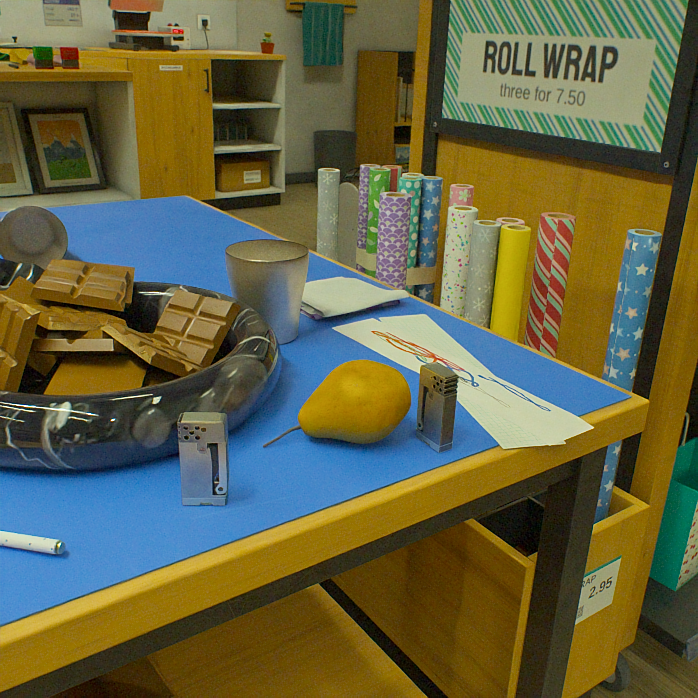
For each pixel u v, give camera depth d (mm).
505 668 1052
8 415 509
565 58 1123
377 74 5395
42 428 507
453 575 1110
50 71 2277
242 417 583
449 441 578
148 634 477
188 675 1022
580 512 714
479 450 583
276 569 483
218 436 483
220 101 4668
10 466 523
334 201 1331
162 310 743
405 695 1005
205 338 674
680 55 977
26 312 591
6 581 428
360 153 5737
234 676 1024
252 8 4984
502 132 1248
